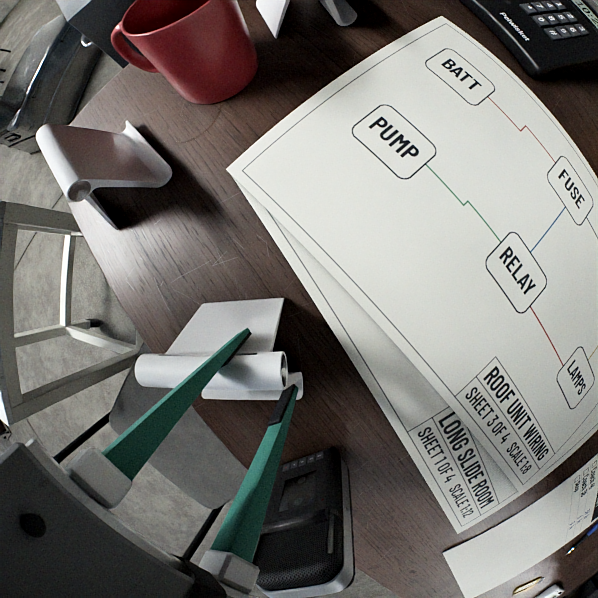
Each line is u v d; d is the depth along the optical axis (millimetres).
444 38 167
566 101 157
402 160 187
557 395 189
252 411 225
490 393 195
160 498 1146
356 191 193
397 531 225
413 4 166
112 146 186
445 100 177
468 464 206
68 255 830
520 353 190
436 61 172
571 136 163
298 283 210
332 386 215
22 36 994
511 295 188
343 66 186
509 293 188
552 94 160
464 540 218
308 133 192
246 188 199
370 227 194
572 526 198
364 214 194
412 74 177
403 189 189
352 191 193
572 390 187
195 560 1192
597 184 163
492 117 173
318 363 215
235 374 132
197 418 532
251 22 188
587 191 166
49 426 1208
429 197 188
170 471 577
